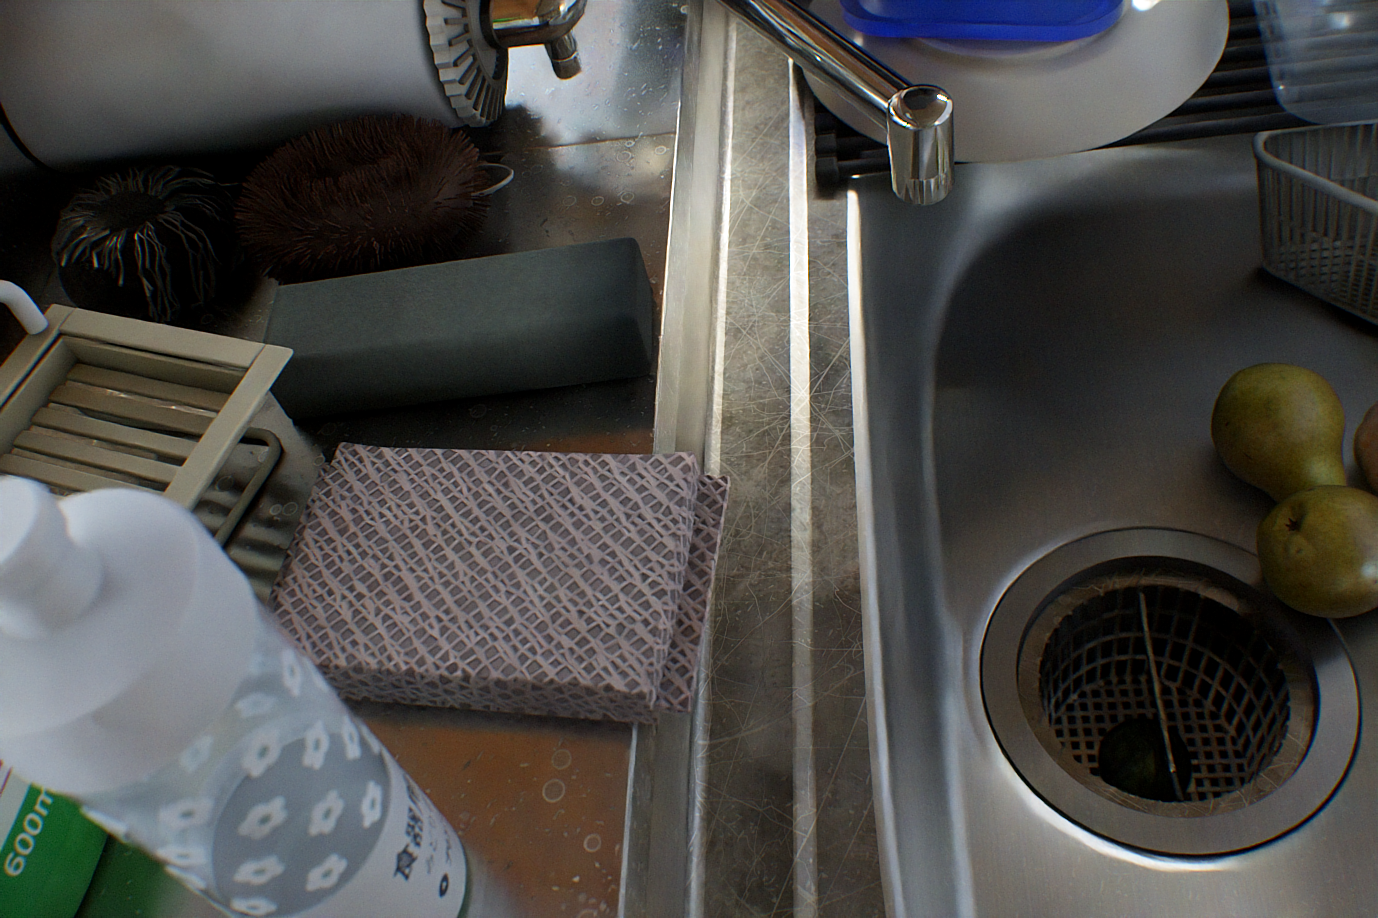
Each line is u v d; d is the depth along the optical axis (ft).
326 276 1.698
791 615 1.757
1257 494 2.447
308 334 1.570
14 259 1.833
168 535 0.820
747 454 1.935
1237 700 2.596
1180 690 2.742
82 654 0.769
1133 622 2.518
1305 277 2.654
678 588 1.331
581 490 1.402
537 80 1.980
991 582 2.439
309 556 1.415
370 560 1.396
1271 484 2.347
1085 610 2.444
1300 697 2.241
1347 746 2.141
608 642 1.281
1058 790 2.182
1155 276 2.809
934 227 2.876
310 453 1.597
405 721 1.344
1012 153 2.187
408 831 1.093
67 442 1.529
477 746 1.312
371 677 1.321
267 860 0.945
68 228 1.752
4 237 1.816
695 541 1.377
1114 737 2.550
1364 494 2.186
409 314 1.559
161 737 0.798
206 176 1.985
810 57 1.752
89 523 0.831
